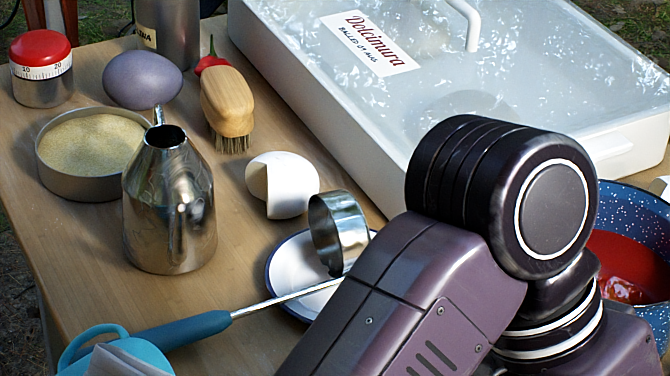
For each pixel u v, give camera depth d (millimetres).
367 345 474
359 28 1073
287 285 885
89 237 932
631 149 970
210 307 875
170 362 826
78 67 1141
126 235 897
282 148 1047
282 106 1103
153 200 856
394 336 472
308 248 924
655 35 3021
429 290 477
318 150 1048
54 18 1644
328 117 1021
